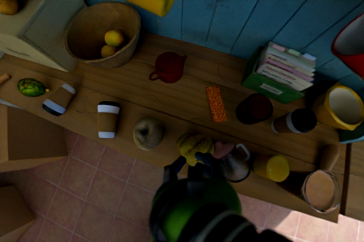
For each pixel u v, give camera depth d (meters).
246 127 0.382
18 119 0.863
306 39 0.283
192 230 0.071
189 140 0.292
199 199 0.096
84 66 0.438
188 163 0.333
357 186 0.335
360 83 0.324
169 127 0.387
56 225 1.102
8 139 0.763
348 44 0.155
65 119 0.399
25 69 0.446
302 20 0.250
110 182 1.183
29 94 0.376
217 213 0.078
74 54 0.328
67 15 0.342
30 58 0.397
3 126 0.777
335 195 0.239
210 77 0.416
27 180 1.192
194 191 0.100
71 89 0.381
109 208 1.134
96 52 0.425
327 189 0.244
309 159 0.357
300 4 0.226
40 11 0.275
